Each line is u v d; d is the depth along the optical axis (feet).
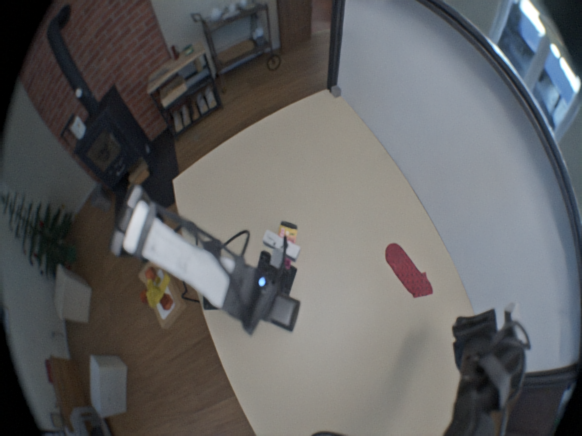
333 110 2.730
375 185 2.301
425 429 1.330
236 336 1.818
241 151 2.536
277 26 6.627
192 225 0.848
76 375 2.607
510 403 2.162
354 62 2.183
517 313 0.477
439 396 1.445
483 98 0.885
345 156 2.446
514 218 0.926
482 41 0.581
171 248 0.792
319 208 2.226
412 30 1.196
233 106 6.135
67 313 2.702
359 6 1.545
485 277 1.437
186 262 0.826
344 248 2.071
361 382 1.626
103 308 3.962
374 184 2.305
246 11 4.438
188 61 4.096
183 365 3.637
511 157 0.811
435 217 2.043
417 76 1.455
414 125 1.813
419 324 1.759
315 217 2.194
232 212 2.252
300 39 7.267
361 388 1.605
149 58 3.849
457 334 0.810
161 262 0.762
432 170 1.830
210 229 2.195
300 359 1.737
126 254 0.720
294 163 2.432
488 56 0.601
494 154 0.986
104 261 4.488
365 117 2.566
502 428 0.192
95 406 1.906
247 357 1.750
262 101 6.118
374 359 1.692
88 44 1.718
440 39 0.990
